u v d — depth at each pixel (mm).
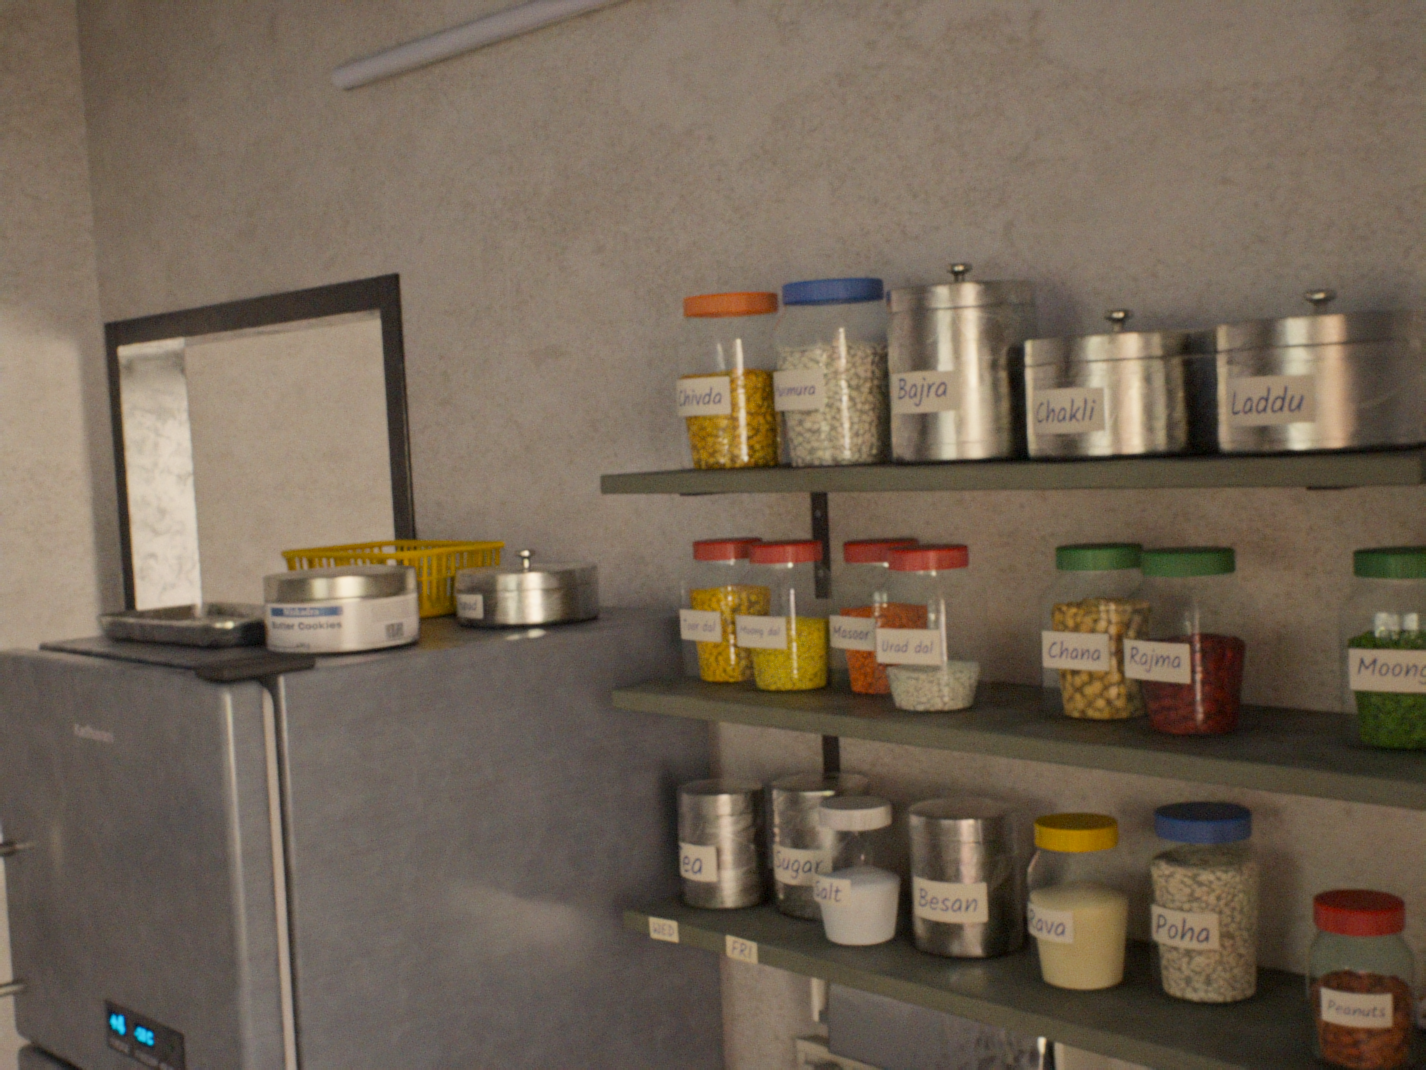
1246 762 1444
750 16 2130
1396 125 1570
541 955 2067
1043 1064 1850
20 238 3367
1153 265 1757
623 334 2345
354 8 2743
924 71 1945
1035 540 1886
